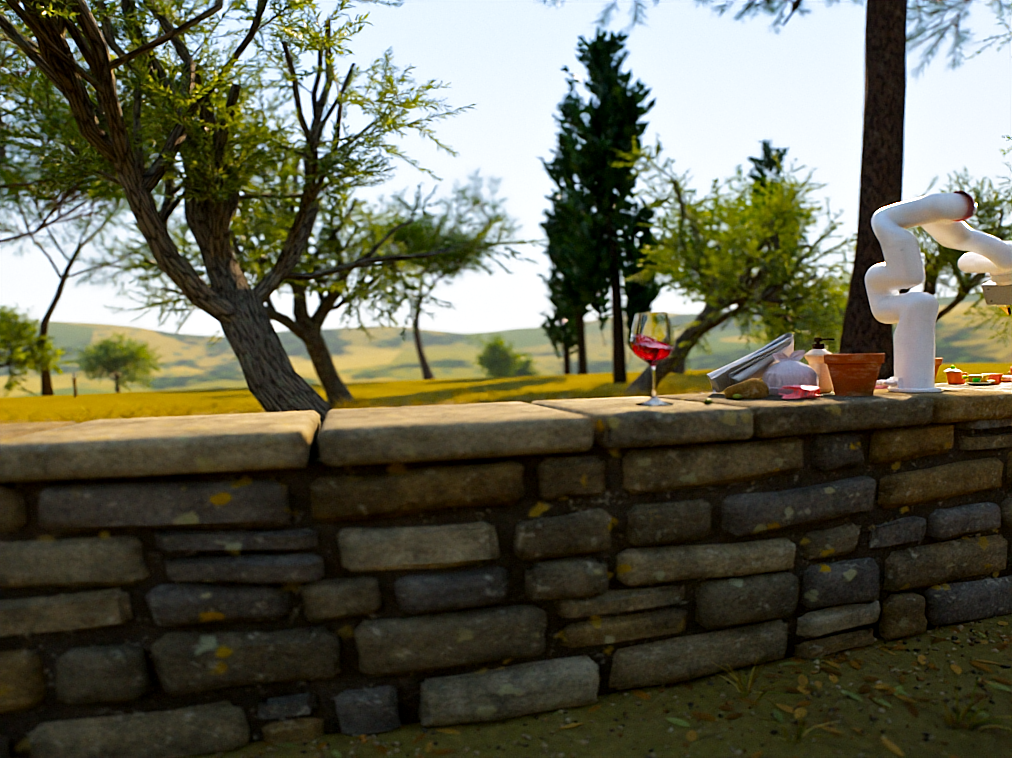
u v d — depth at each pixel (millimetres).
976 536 1362
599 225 16318
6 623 872
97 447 860
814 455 1206
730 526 1158
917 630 1289
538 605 1101
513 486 1034
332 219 8940
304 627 1005
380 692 1029
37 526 891
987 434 1338
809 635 1233
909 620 1284
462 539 1033
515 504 1073
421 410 1272
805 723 1007
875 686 1109
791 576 1198
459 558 1031
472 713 1049
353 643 1028
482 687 1060
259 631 986
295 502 985
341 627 1020
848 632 1290
